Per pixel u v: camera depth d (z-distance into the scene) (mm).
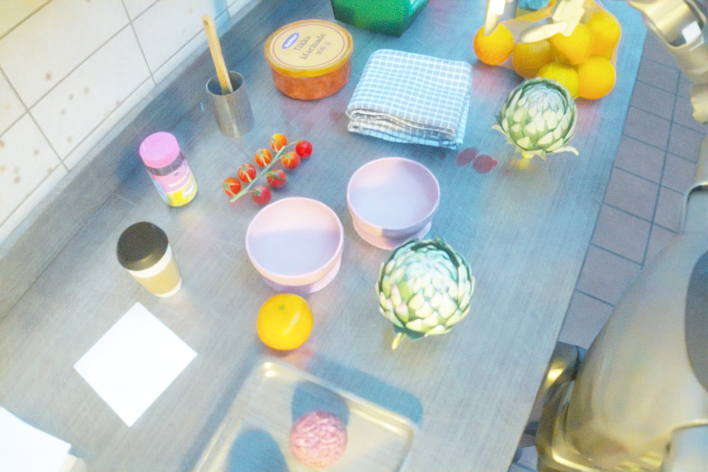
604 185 754
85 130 703
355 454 555
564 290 661
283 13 998
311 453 509
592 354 573
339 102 868
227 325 651
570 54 762
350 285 677
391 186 746
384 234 669
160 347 635
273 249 698
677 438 360
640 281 484
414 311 544
